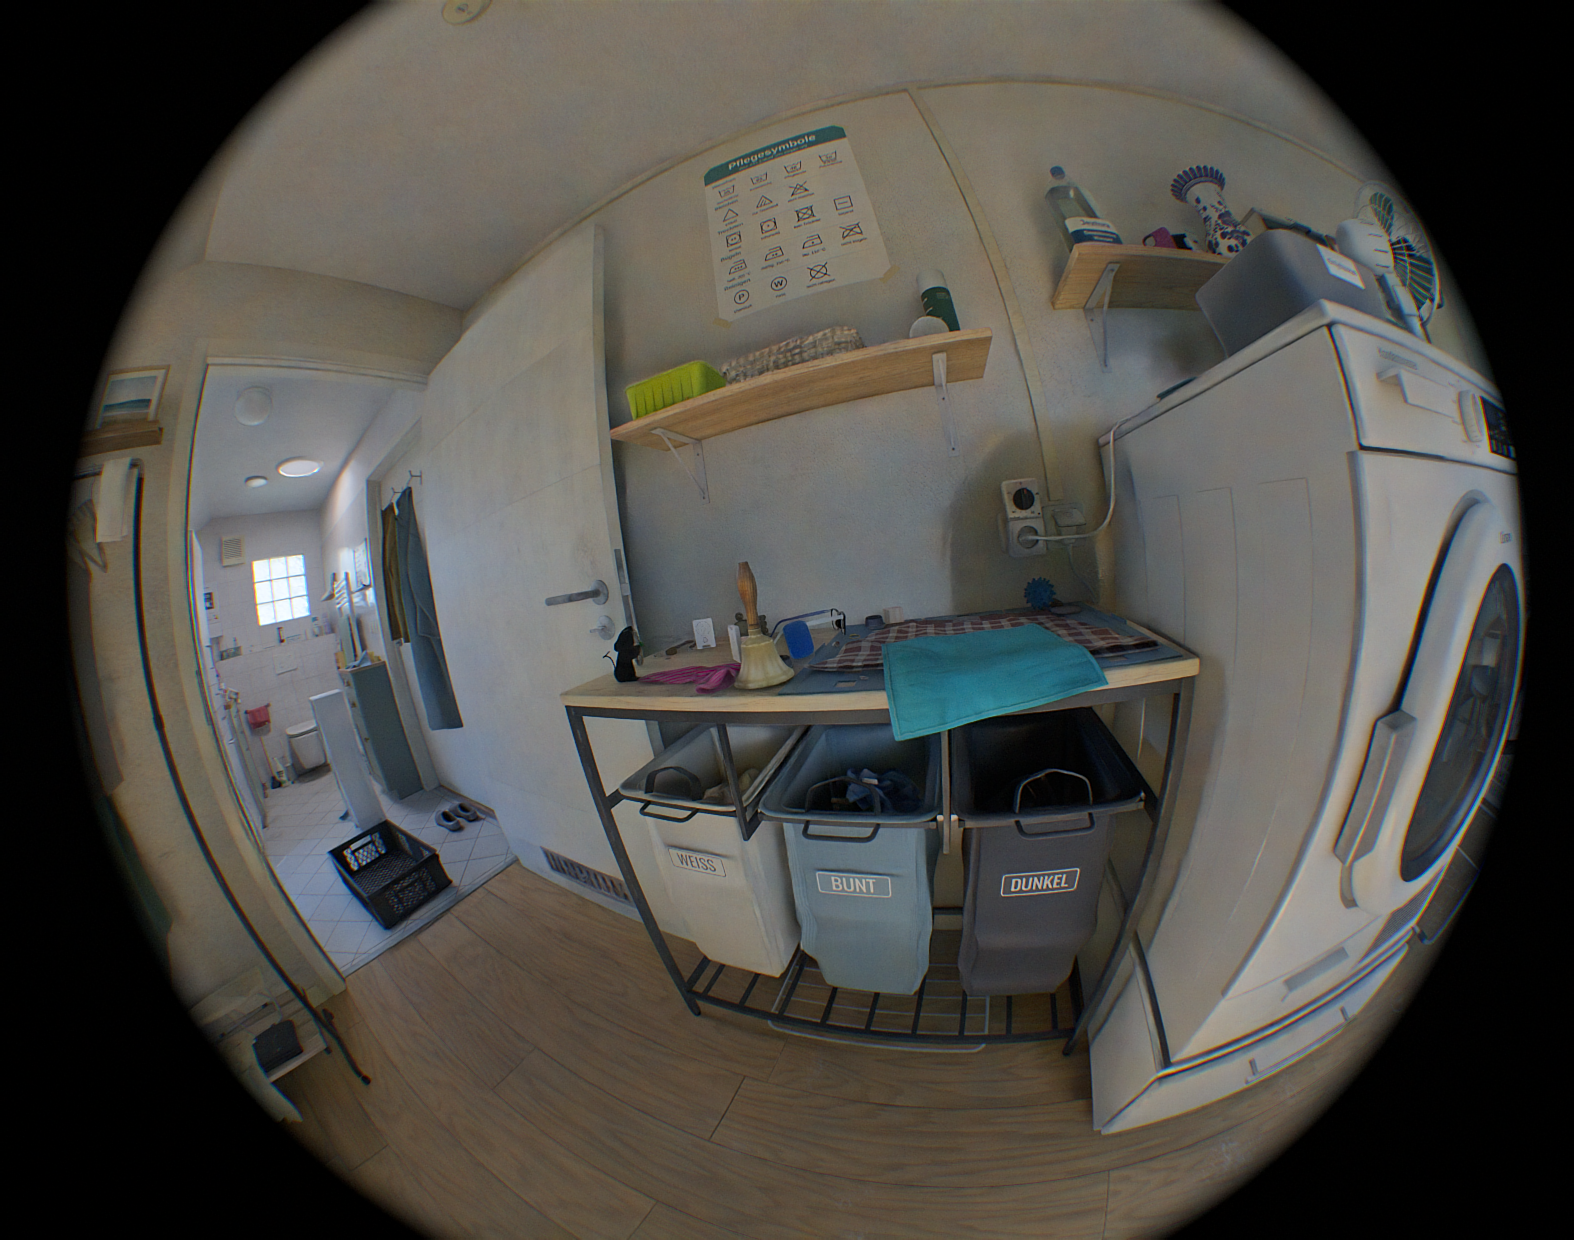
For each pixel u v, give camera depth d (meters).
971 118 0.576
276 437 1.177
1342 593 0.142
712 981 0.765
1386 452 0.087
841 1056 0.599
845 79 0.592
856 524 0.870
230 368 0.360
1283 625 0.221
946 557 0.820
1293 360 0.144
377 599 1.832
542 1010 0.687
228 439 0.829
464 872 1.254
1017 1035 0.481
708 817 0.651
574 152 0.701
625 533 1.066
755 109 0.697
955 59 0.470
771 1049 0.636
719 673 0.548
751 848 0.650
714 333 0.902
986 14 0.275
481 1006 0.637
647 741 0.898
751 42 0.440
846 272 0.776
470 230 0.833
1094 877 0.445
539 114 0.504
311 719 2.138
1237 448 0.259
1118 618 0.536
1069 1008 0.558
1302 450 0.166
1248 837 0.234
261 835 0.835
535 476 0.913
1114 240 0.469
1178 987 0.259
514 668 1.063
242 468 1.134
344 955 0.579
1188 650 0.412
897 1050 0.591
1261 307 0.170
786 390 0.725
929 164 0.654
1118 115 0.413
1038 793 0.639
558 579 0.926
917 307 0.749
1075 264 0.484
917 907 0.544
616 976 0.858
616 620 0.872
